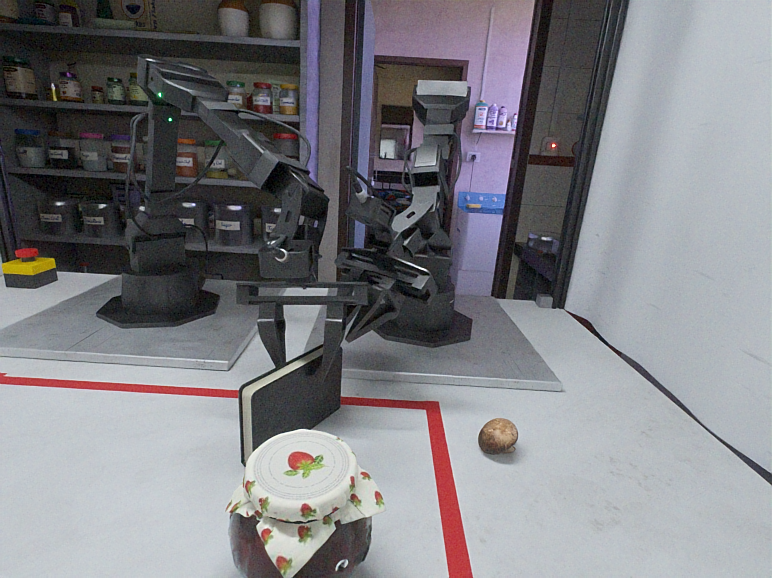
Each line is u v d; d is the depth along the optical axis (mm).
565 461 481
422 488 429
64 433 478
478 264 3785
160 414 522
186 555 345
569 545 375
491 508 410
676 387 635
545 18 1913
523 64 3788
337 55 1982
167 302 757
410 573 341
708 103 610
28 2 1893
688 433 547
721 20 592
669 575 352
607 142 861
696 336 603
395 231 538
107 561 336
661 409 599
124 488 407
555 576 346
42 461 435
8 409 514
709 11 610
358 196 475
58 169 1836
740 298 527
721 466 488
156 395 560
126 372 611
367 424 526
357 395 588
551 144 2027
